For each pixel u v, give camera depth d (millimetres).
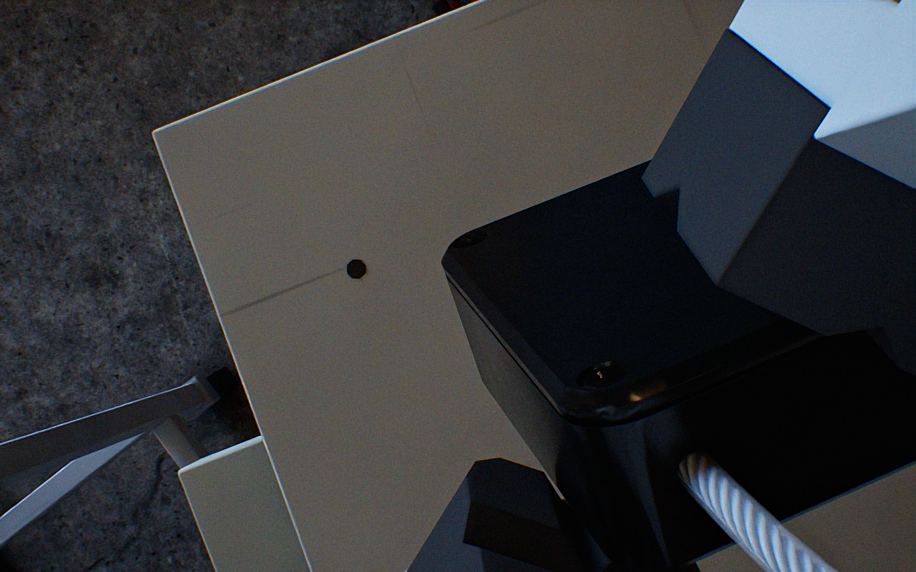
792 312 54
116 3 1359
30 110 1375
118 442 1077
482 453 277
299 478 282
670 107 269
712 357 64
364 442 280
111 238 1367
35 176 1377
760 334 65
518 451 276
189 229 284
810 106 51
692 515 66
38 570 1389
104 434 1008
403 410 279
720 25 268
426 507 279
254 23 1340
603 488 66
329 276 280
